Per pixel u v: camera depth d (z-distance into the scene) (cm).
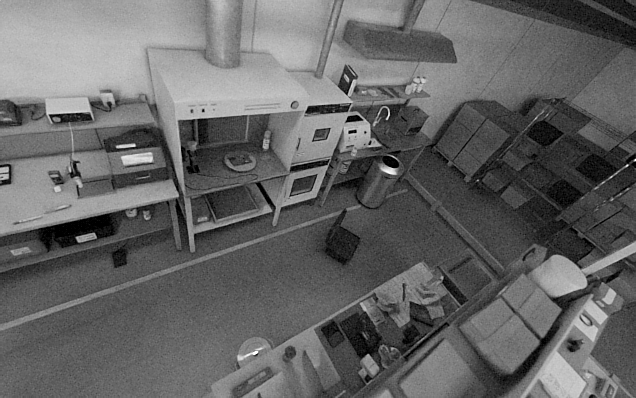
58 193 200.1
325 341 182.8
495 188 482.9
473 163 520.9
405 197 455.1
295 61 277.7
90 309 234.9
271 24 239.2
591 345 175.4
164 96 192.0
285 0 231.1
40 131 180.5
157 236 294.0
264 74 225.7
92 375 207.9
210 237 310.3
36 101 193.0
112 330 229.5
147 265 271.6
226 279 283.8
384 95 354.1
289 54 268.7
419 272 242.8
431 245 397.9
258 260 307.8
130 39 195.6
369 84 359.4
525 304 138.7
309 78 281.7
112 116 205.8
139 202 213.2
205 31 216.6
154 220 283.4
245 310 268.9
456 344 123.9
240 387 151.1
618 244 373.1
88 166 222.0
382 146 366.9
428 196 449.3
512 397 107.6
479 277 259.9
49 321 222.1
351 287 317.4
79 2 169.4
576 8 502.8
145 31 196.8
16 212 183.3
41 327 218.3
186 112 177.9
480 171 538.3
